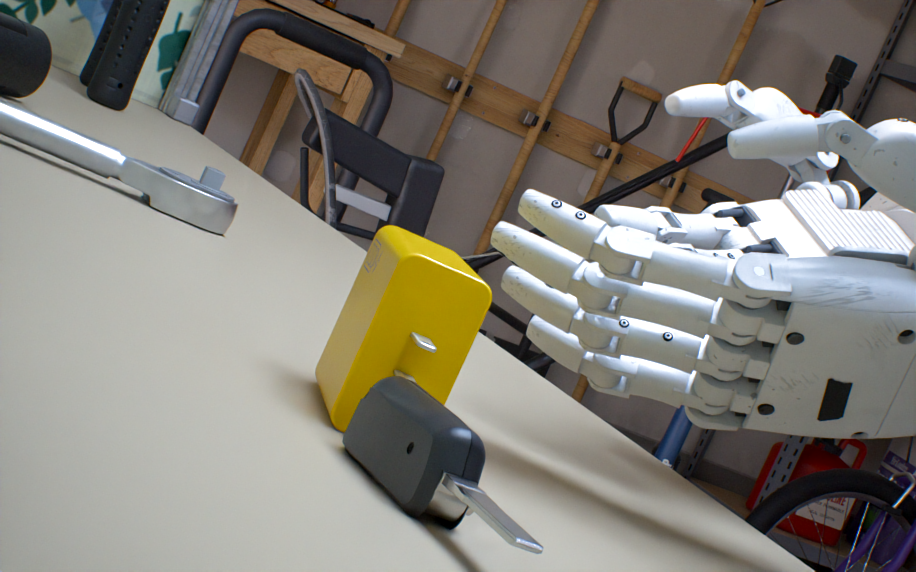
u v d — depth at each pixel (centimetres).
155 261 80.9
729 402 71.2
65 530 40.1
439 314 62.7
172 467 49.0
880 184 66.4
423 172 230.9
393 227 68.4
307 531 48.7
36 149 100.1
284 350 73.4
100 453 47.3
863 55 562.0
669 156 547.2
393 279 62.3
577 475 74.9
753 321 67.8
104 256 76.4
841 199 87.5
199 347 66.5
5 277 63.5
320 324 84.0
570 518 65.7
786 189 542.8
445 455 55.1
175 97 160.1
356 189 515.7
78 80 155.6
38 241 73.1
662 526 72.1
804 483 359.5
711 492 560.9
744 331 68.2
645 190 544.8
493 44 519.6
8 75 116.4
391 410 57.8
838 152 66.2
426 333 62.7
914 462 567.5
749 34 536.7
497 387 89.0
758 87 552.1
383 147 228.1
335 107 457.6
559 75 519.9
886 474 578.8
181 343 65.7
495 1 516.8
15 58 116.1
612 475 78.7
